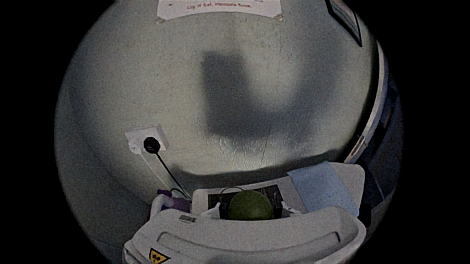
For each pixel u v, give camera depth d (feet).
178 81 0.697
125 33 0.288
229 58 0.643
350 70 0.607
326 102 0.921
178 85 0.715
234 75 0.726
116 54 0.376
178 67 0.631
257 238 0.173
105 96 0.561
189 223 0.235
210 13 0.402
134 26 0.287
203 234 0.195
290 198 1.018
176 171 1.359
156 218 0.222
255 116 0.964
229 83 0.761
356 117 1.155
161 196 0.762
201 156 1.210
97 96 0.510
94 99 0.506
